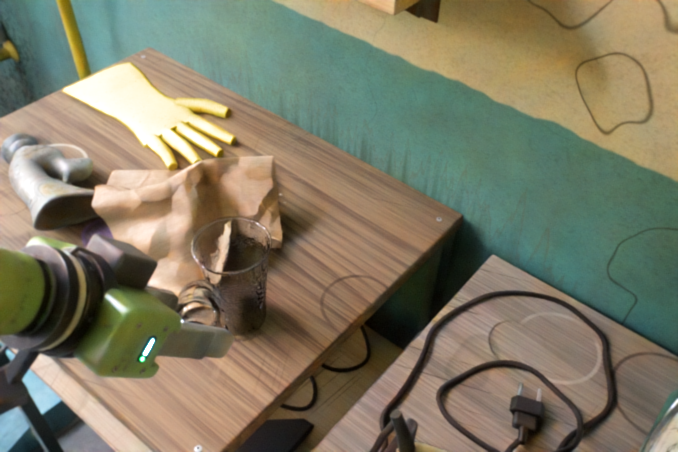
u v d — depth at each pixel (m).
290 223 0.841
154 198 0.766
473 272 0.918
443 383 0.695
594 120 0.671
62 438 1.477
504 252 0.857
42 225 0.792
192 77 1.061
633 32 0.597
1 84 1.661
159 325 0.419
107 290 0.412
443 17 0.717
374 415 0.666
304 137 0.964
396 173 0.905
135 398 0.663
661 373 0.713
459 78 0.749
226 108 0.981
